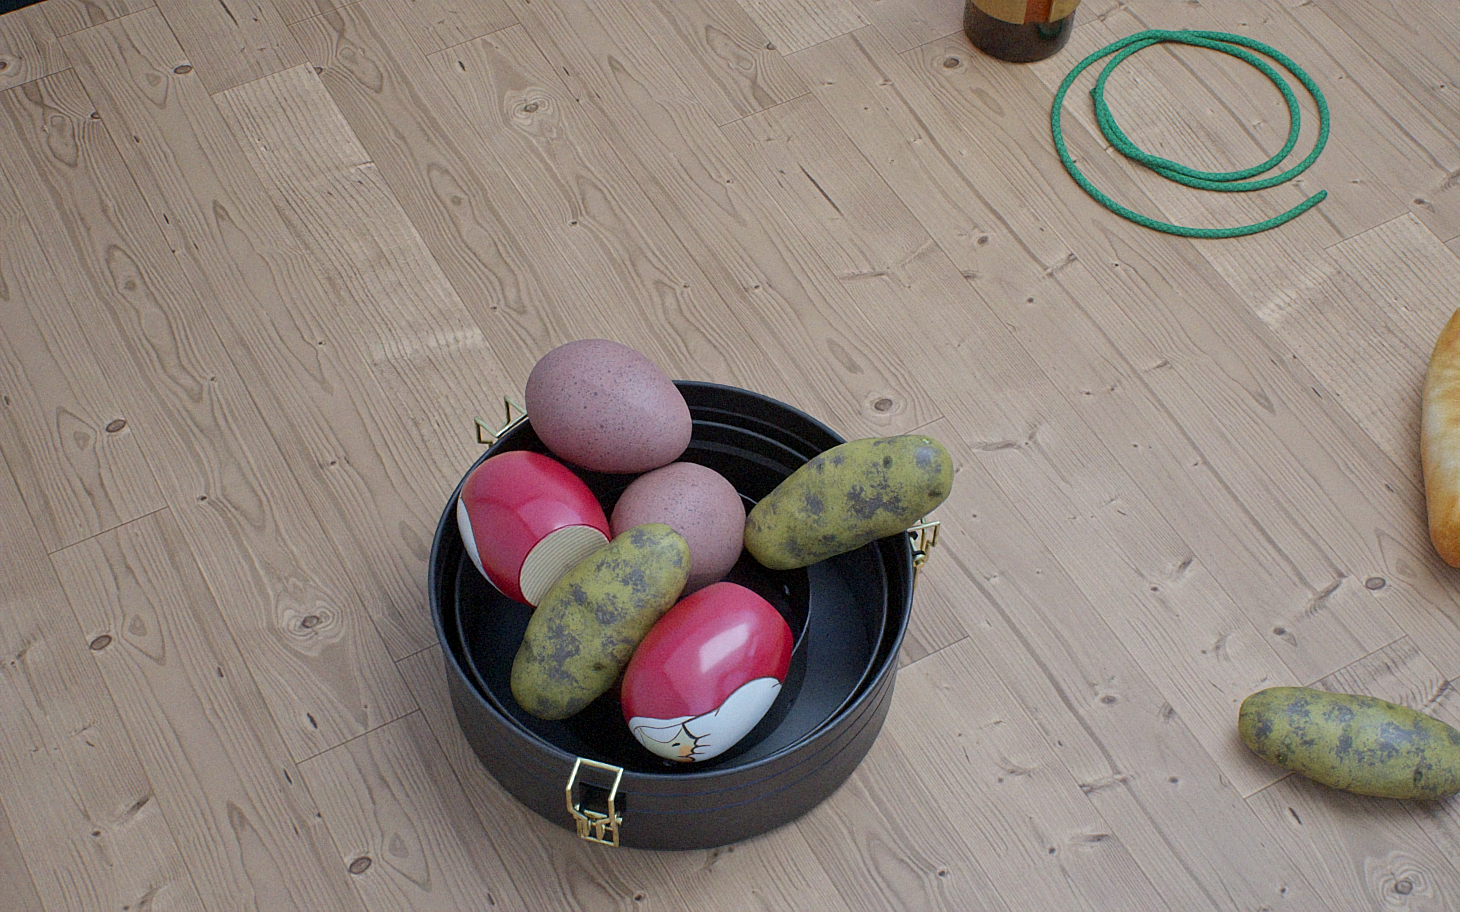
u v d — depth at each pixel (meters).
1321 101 1.214
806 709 0.975
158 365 1.093
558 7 1.260
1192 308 1.125
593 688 0.895
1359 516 1.045
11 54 1.230
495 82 1.221
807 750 0.889
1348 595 1.017
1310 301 1.129
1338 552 1.032
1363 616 1.010
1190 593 1.017
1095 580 1.021
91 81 1.217
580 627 0.885
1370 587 1.020
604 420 0.926
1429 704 0.982
